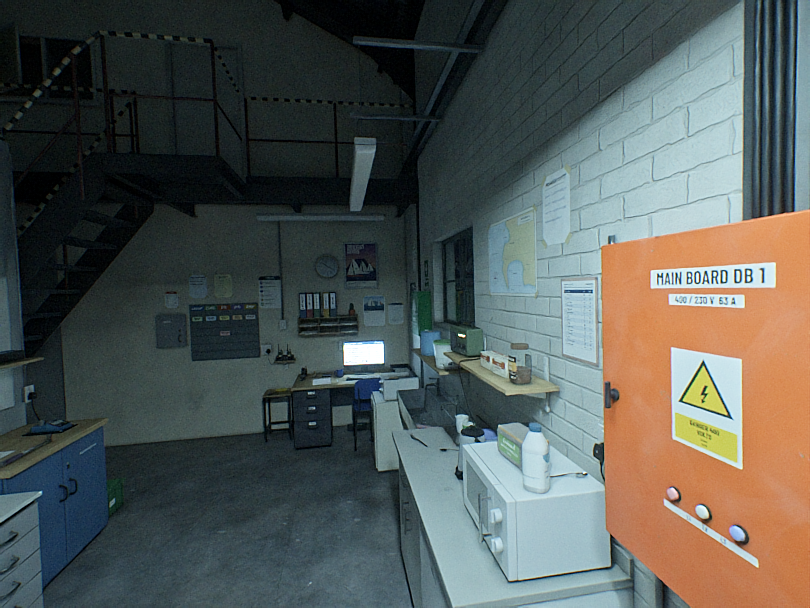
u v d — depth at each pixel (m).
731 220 0.912
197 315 5.002
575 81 1.479
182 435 5.024
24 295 4.801
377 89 5.300
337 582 2.491
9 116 4.622
